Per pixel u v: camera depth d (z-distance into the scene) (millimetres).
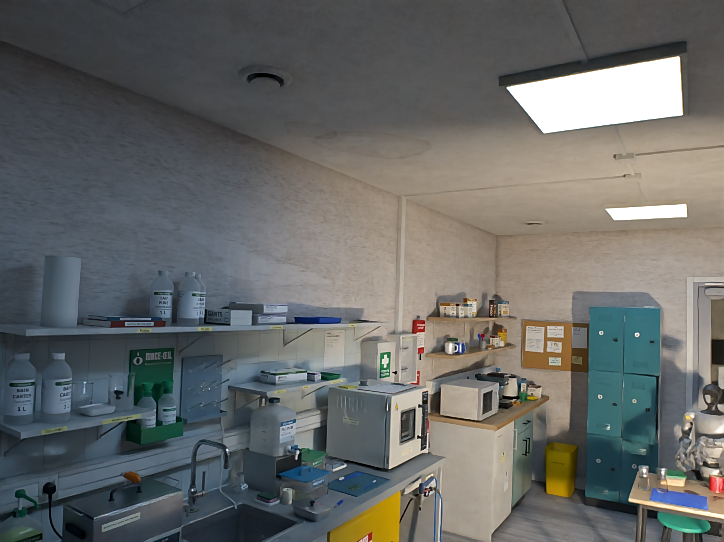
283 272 2804
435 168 3099
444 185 3527
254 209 2621
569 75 1708
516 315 5611
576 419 5193
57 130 1791
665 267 4853
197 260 2318
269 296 2711
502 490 4088
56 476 1730
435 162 2969
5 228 1649
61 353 1633
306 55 1721
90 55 1746
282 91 2029
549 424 5334
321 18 1487
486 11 1417
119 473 1931
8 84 1650
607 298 5119
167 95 2096
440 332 4509
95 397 1901
